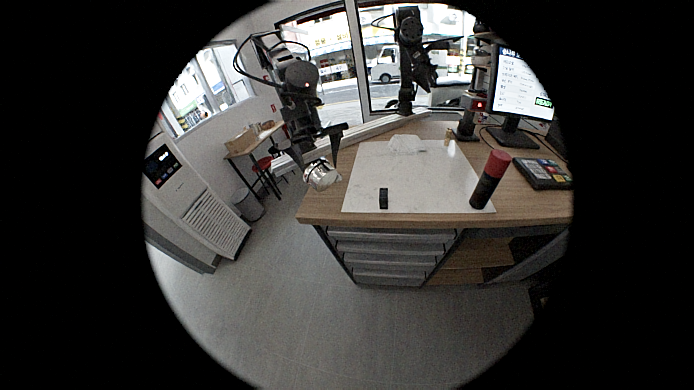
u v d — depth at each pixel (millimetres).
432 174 438
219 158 1389
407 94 614
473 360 587
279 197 1861
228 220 1268
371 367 690
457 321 782
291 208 1753
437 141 568
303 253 1329
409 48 354
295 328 900
